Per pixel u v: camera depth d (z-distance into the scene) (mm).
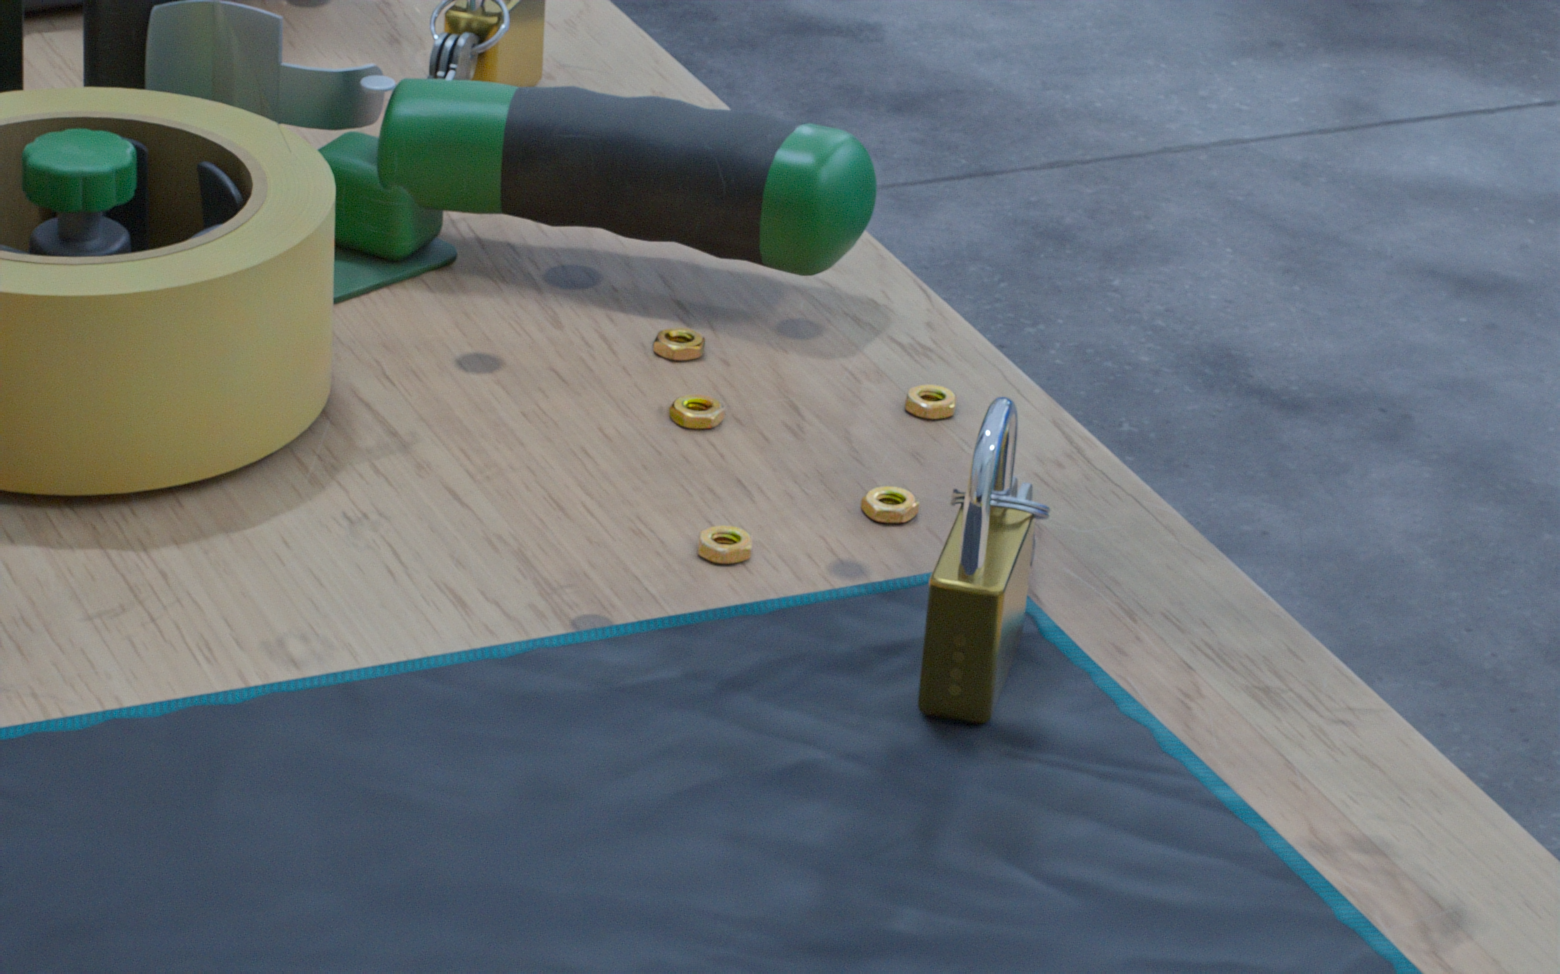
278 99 1016
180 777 789
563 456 916
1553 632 2712
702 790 797
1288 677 850
